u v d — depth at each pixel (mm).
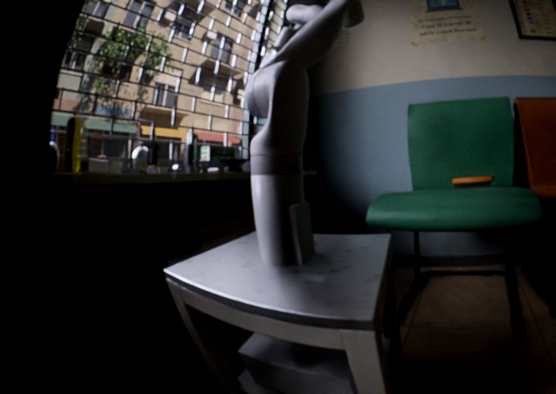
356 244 456
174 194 591
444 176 1117
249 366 242
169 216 550
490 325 690
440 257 1306
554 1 1176
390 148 1386
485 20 1290
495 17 1277
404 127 1373
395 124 1383
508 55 1263
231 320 195
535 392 317
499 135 1076
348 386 247
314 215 1476
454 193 705
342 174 1441
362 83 1429
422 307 876
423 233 1340
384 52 1408
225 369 204
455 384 421
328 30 465
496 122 1091
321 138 1475
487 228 612
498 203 622
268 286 245
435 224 643
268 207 320
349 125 1438
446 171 1119
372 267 339
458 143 1125
